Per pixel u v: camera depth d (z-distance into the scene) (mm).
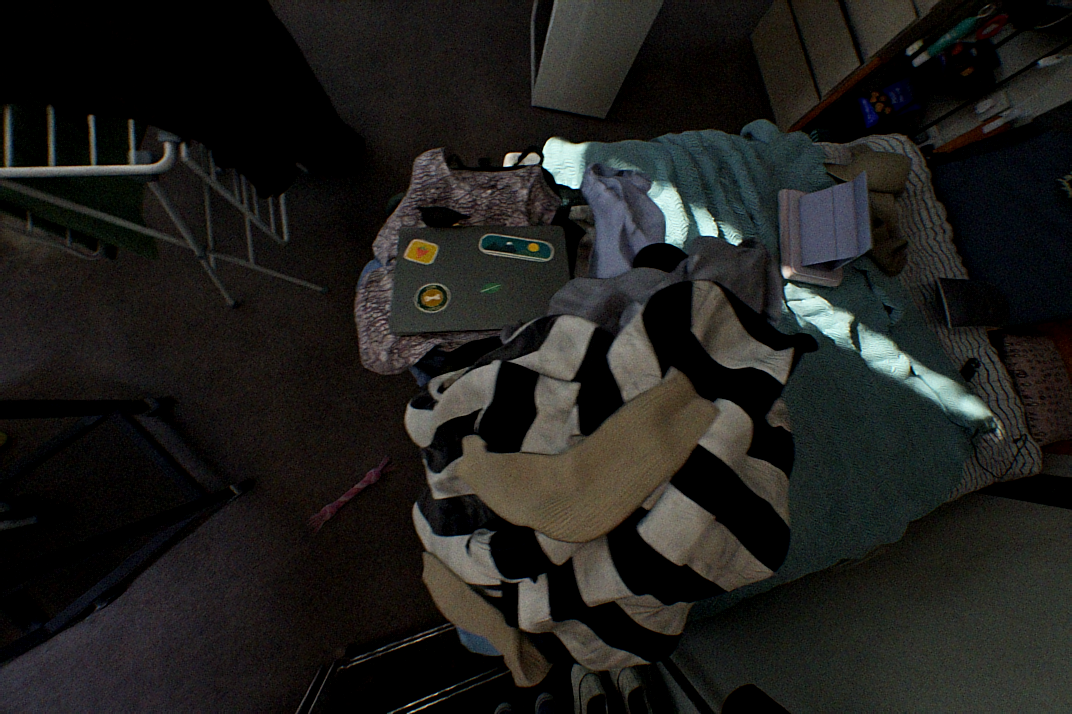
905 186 1285
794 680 823
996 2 1413
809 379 1087
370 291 576
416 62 1567
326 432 1243
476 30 1671
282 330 1263
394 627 1196
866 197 1017
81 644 1007
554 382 385
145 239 915
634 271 454
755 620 1024
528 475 364
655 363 369
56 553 614
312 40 1469
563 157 1123
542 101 1610
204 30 613
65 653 997
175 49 573
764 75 2085
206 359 1194
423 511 579
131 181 921
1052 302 1239
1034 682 718
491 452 372
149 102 569
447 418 434
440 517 486
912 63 1411
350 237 1374
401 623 1202
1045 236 1240
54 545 1028
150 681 1029
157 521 807
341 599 1173
